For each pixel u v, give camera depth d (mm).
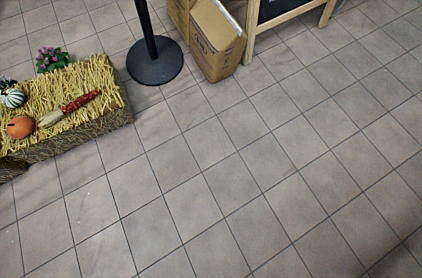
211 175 1060
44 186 1048
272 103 1218
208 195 1022
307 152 1100
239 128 1159
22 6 1569
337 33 1425
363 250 923
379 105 1204
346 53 1356
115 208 1004
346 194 1016
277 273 893
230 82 1279
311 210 989
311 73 1298
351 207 992
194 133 1150
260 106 1211
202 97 1240
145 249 935
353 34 1420
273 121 1173
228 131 1153
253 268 902
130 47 1399
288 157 1091
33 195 1032
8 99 910
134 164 1087
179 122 1178
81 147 1127
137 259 920
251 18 1072
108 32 1455
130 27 1471
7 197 1030
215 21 981
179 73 1310
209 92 1253
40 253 934
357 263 904
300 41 1401
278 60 1341
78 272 904
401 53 1351
